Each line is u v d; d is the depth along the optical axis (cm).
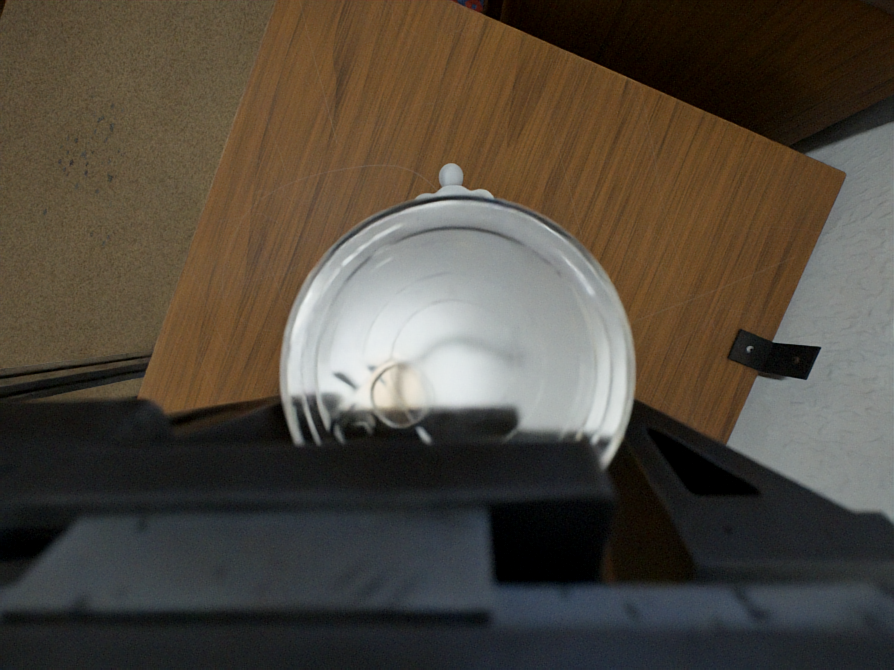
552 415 7.7
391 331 8.2
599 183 26.6
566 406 7.7
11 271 95.8
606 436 7.5
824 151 31.8
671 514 5.7
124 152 94.4
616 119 26.3
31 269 95.8
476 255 8.3
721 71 29.2
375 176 26.2
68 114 93.5
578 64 26.0
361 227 8.4
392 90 25.8
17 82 92.7
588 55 32.6
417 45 25.7
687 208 26.8
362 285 8.4
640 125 26.3
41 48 92.3
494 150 26.2
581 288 8.0
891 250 23.8
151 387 26.9
